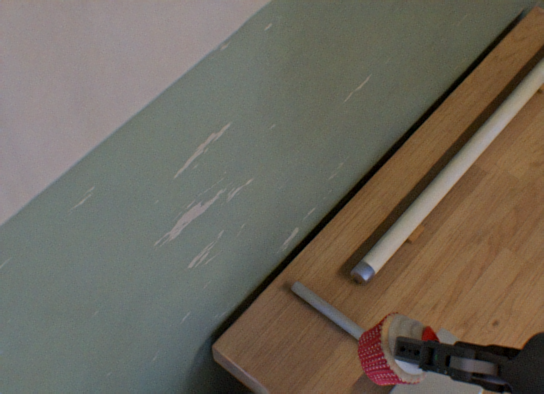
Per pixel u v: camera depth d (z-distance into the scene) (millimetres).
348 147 1085
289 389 1012
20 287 653
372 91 1038
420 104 1233
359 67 959
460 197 1168
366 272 1074
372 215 1151
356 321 1062
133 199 716
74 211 653
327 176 1083
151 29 600
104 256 732
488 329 1057
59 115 571
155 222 772
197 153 762
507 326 1059
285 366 1028
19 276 643
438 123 1241
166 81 654
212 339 1082
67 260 686
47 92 548
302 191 1040
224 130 779
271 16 729
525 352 660
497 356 673
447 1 1073
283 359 1033
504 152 1212
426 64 1150
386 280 1095
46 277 675
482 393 1010
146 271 815
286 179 974
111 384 902
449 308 1073
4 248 607
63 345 764
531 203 1163
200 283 943
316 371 1025
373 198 1167
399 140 1251
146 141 680
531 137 1227
